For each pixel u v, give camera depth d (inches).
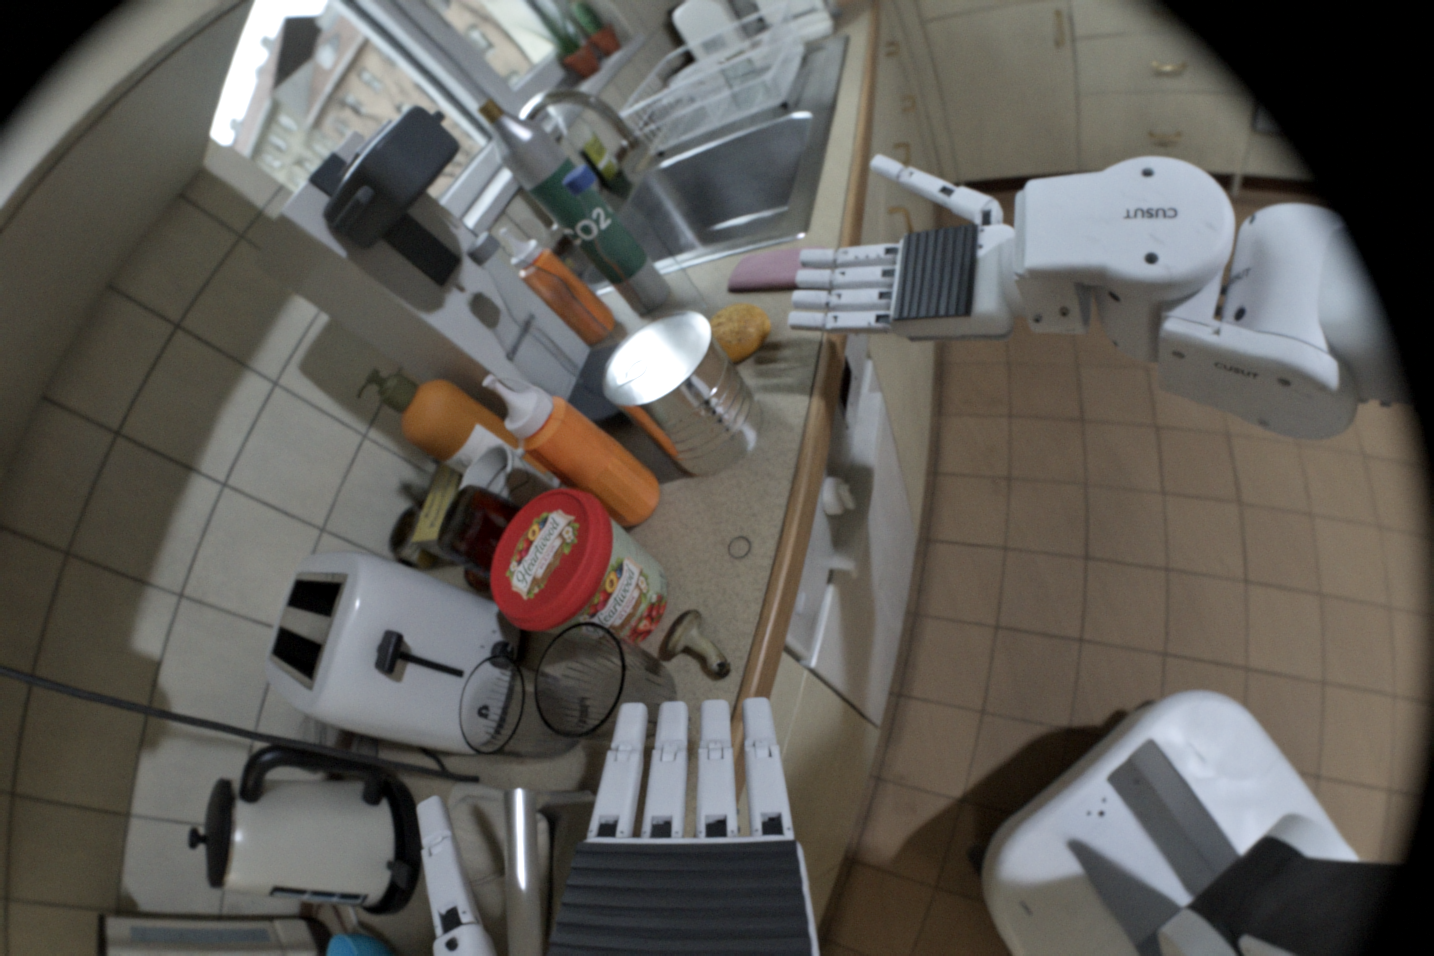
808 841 25.98
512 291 18.97
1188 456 30.76
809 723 21.54
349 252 13.32
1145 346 7.19
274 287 18.93
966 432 45.48
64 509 13.56
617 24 31.39
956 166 47.31
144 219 12.15
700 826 6.65
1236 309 4.73
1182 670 28.11
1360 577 18.34
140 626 17.04
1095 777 21.16
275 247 12.82
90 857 14.88
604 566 13.46
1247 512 26.42
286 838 15.81
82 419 13.47
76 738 14.69
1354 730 16.89
